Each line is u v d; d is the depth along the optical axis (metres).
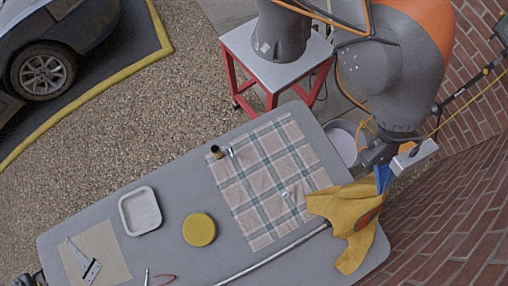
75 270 0.563
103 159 1.462
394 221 0.965
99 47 1.806
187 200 0.646
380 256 0.582
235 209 0.636
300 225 0.619
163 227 0.620
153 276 0.573
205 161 0.681
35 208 1.327
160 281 0.569
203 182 0.662
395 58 0.194
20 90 1.247
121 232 0.613
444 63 0.195
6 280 1.055
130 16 1.923
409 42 0.186
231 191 0.653
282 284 0.568
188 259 0.592
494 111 0.797
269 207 0.637
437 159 1.391
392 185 1.378
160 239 0.609
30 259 1.181
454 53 0.919
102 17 1.371
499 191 0.451
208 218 0.608
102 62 1.738
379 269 0.638
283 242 0.606
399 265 0.577
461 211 0.572
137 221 0.621
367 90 0.249
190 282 0.570
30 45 1.069
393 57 0.194
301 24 0.747
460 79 0.958
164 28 1.817
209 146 0.697
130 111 1.573
